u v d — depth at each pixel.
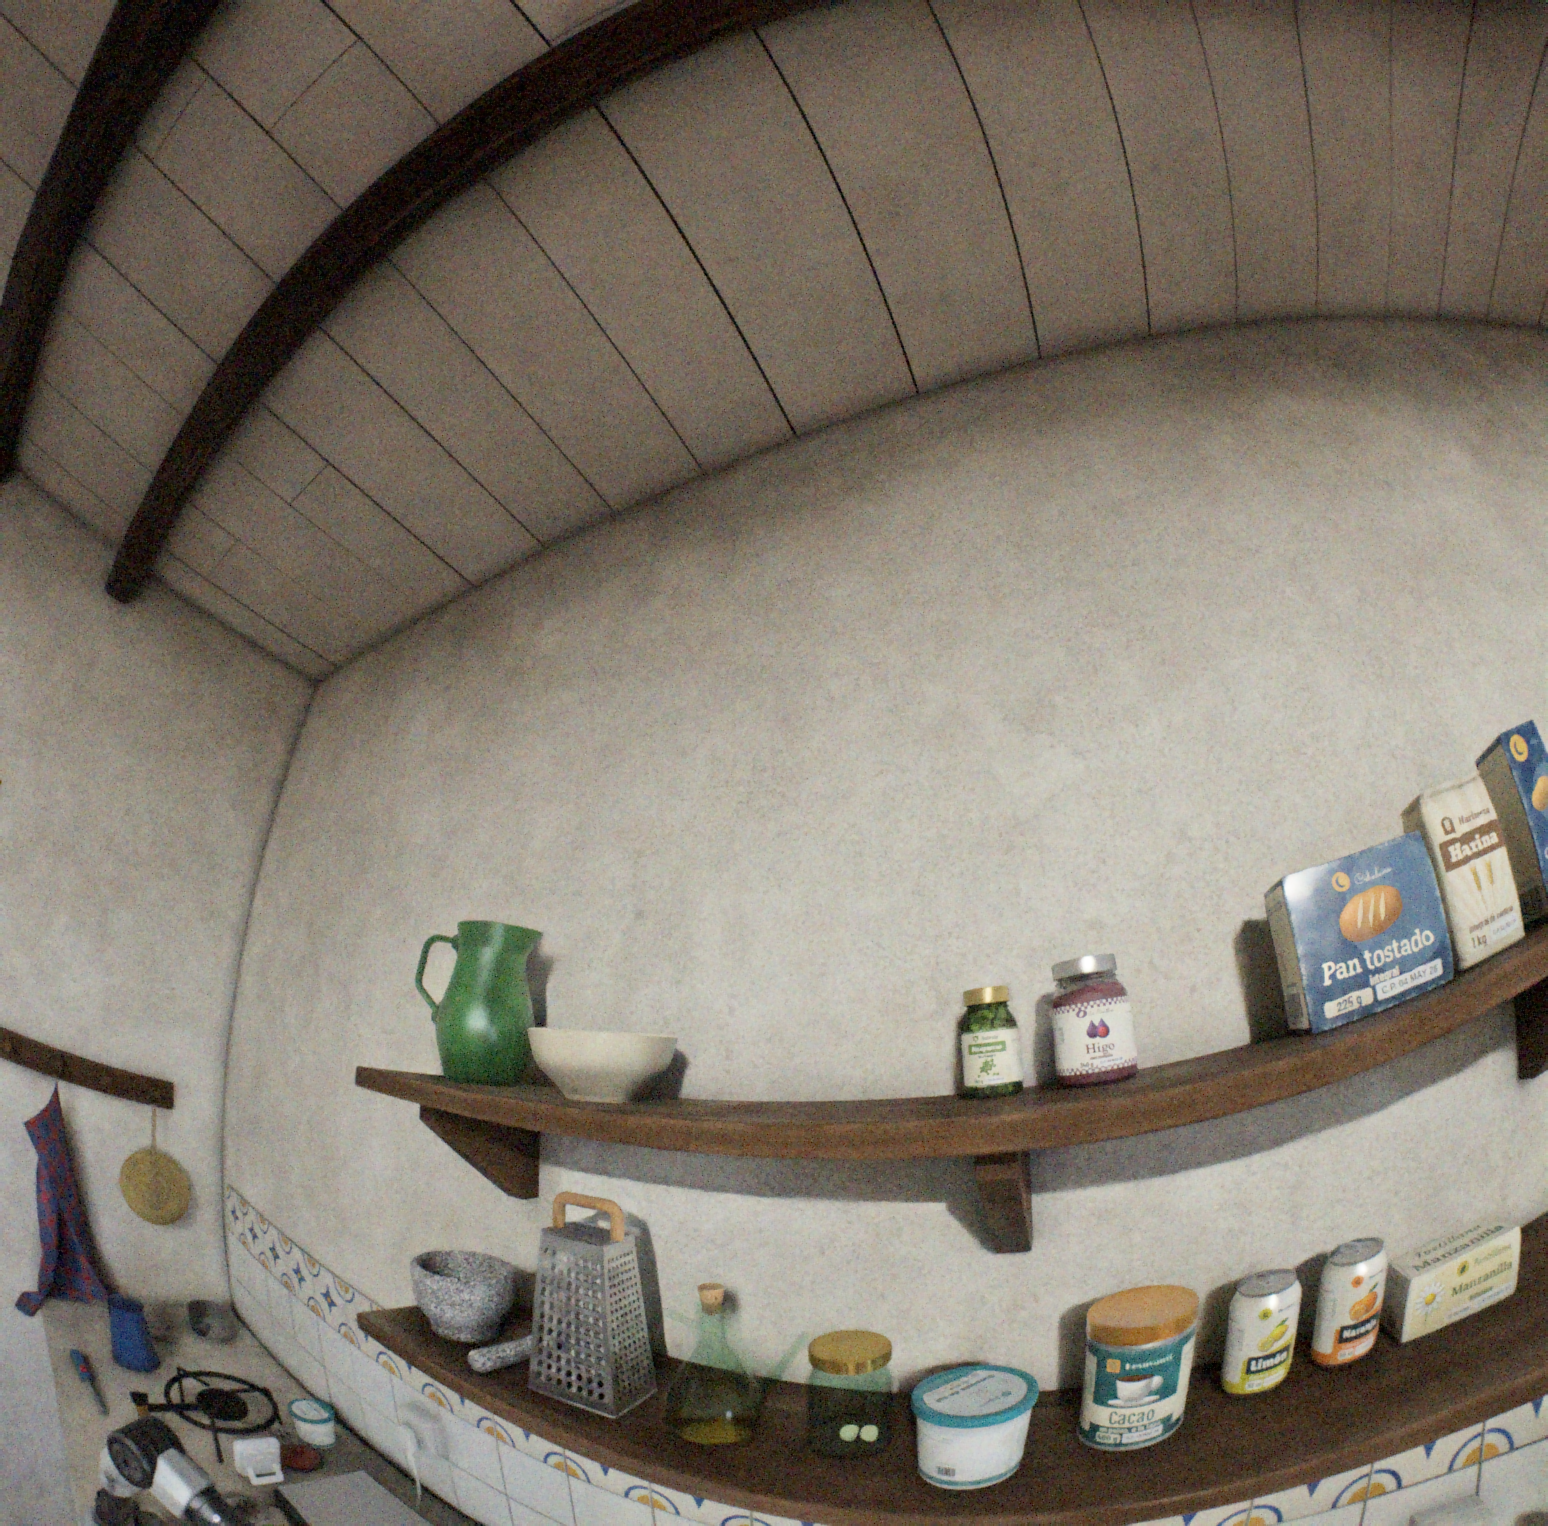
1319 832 0.452
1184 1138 0.405
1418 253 0.407
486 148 0.479
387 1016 0.908
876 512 0.897
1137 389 0.776
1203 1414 0.197
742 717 0.834
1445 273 0.400
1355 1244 0.232
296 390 0.852
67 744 0.899
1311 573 0.545
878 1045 0.574
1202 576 0.617
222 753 1.362
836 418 1.043
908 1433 0.306
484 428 1.016
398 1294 0.647
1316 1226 0.292
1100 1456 0.200
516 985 0.667
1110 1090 0.340
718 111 0.547
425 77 0.411
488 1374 0.378
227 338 0.701
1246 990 0.435
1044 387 0.863
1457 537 0.435
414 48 0.357
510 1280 0.509
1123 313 0.786
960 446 0.883
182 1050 1.028
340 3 0.231
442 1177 0.717
